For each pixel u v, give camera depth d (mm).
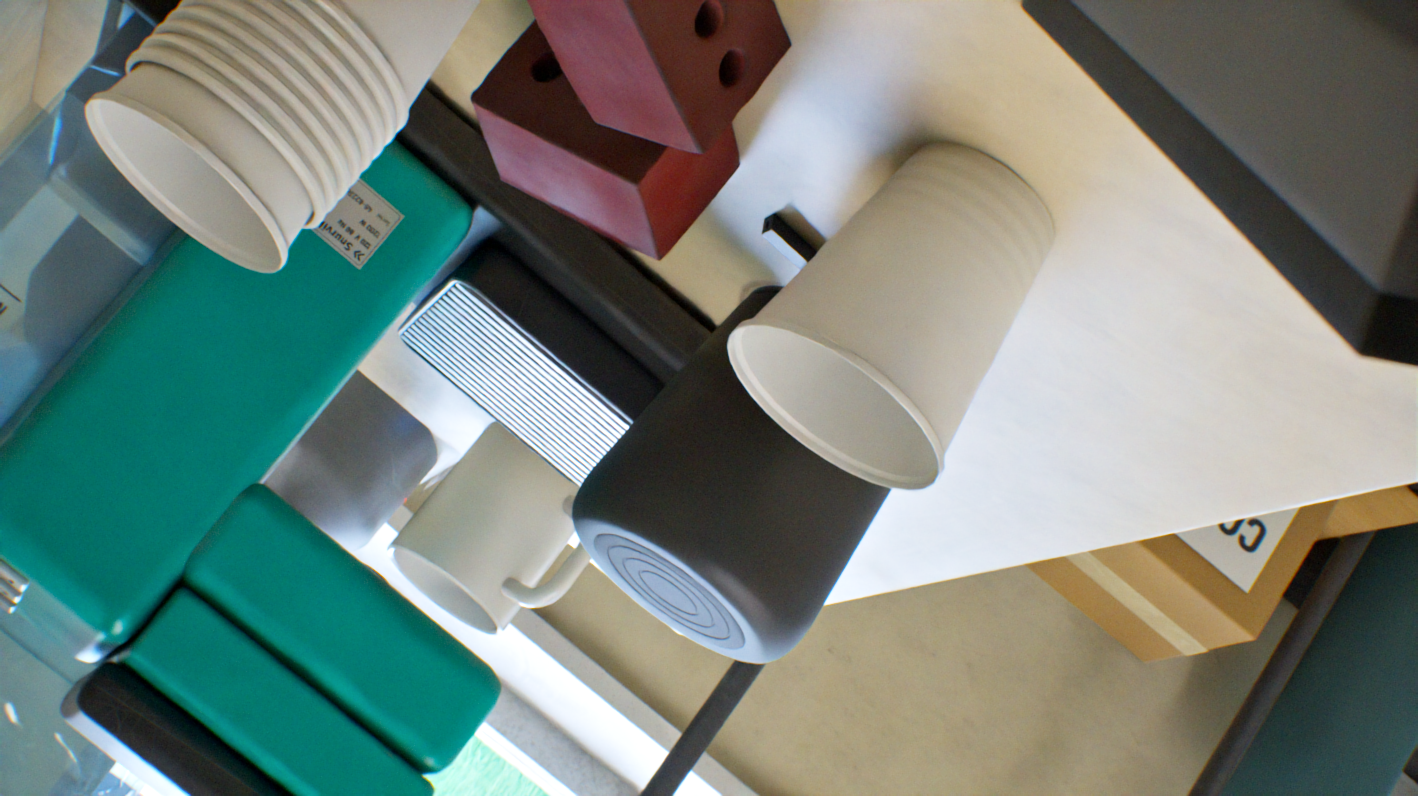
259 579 850
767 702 2420
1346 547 2339
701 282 910
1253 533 2176
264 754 840
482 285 923
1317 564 2681
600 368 934
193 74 663
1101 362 757
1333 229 51
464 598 1244
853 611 2473
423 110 904
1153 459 791
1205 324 695
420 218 896
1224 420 737
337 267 881
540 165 779
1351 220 50
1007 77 652
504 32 833
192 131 658
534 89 768
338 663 854
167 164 725
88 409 839
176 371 853
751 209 827
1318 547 2685
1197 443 761
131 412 844
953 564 991
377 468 1455
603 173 752
